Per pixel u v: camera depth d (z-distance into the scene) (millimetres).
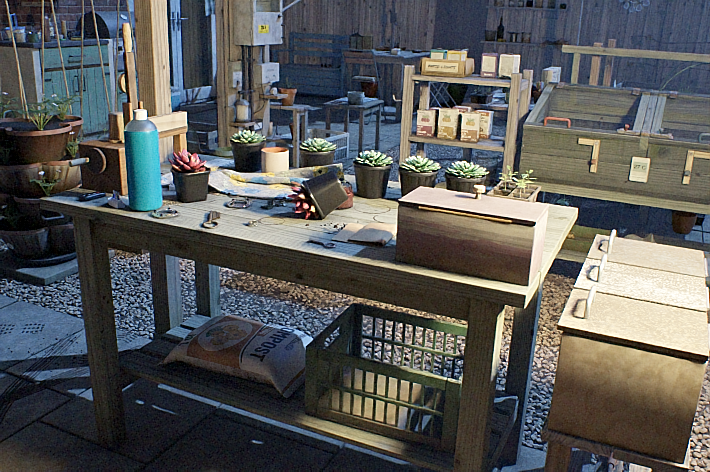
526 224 1235
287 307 2949
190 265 3385
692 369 1157
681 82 7779
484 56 3054
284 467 1919
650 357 1184
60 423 2077
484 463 1460
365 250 1425
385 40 9191
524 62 8493
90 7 6896
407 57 7614
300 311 2906
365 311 1935
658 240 3499
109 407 1920
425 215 1312
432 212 1304
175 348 1930
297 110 4736
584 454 1771
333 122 7632
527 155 2975
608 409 1244
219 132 4400
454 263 1314
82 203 1689
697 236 3482
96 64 6359
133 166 1593
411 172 1719
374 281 1435
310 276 1502
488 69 3067
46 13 5795
